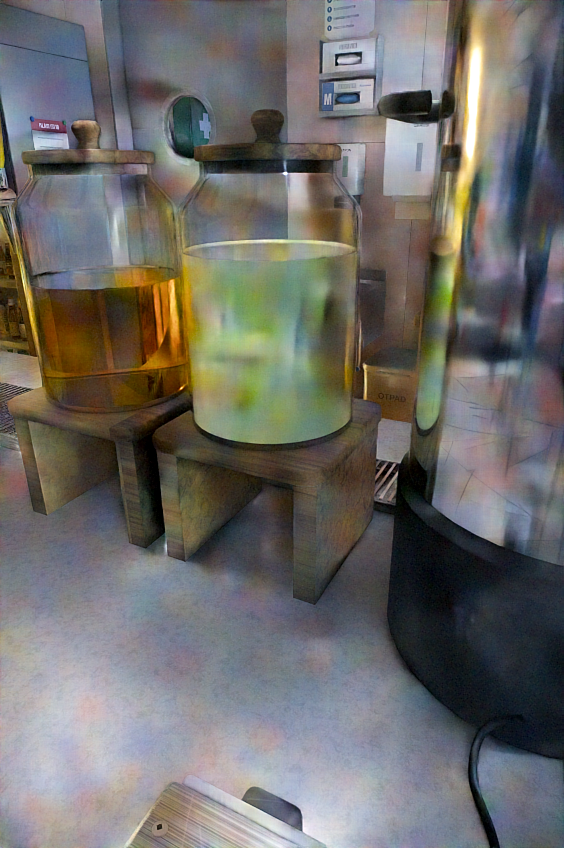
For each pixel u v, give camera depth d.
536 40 0.279
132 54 2.863
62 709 0.457
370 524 0.694
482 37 0.306
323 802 0.388
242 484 0.717
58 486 0.725
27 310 2.800
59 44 2.694
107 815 0.381
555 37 0.273
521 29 0.284
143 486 0.629
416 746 0.426
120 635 0.530
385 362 2.423
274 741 0.430
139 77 2.891
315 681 0.481
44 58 2.637
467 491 0.384
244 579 0.602
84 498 0.755
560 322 0.309
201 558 0.635
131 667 0.496
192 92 2.791
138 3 2.755
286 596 0.577
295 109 2.501
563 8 0.267
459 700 0.431
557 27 0.271
